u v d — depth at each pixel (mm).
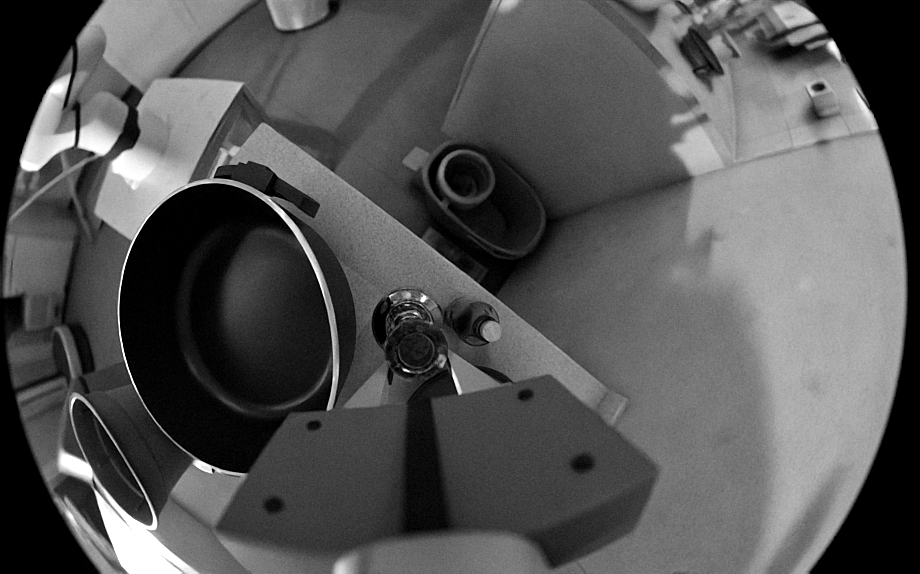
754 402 151
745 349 194
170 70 608
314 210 204
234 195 172
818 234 118
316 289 252
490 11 383
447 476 66
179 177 329
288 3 663
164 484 114
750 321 202
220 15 612
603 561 175
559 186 829
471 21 1086
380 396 141
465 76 625
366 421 98
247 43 814
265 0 784
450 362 183
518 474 63
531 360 320
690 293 321
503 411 97
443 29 1056
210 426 181
